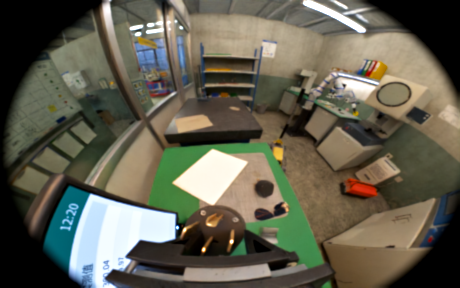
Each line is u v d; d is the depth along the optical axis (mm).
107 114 2046
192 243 57
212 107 951
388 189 955
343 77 1394
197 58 1620
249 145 679
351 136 1125
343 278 290
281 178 506
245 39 1383
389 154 978
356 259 313
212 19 975
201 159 556
